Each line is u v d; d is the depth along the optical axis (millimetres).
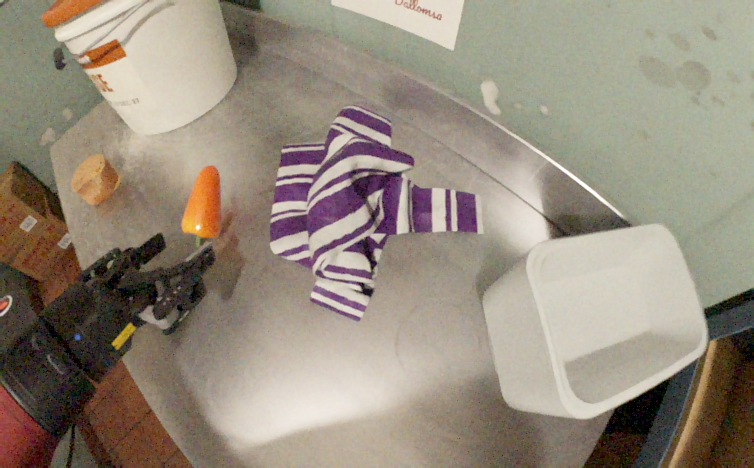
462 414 257
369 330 295
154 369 271
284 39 462
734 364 193
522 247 334
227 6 491
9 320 107
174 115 403
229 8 492
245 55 517
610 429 453
